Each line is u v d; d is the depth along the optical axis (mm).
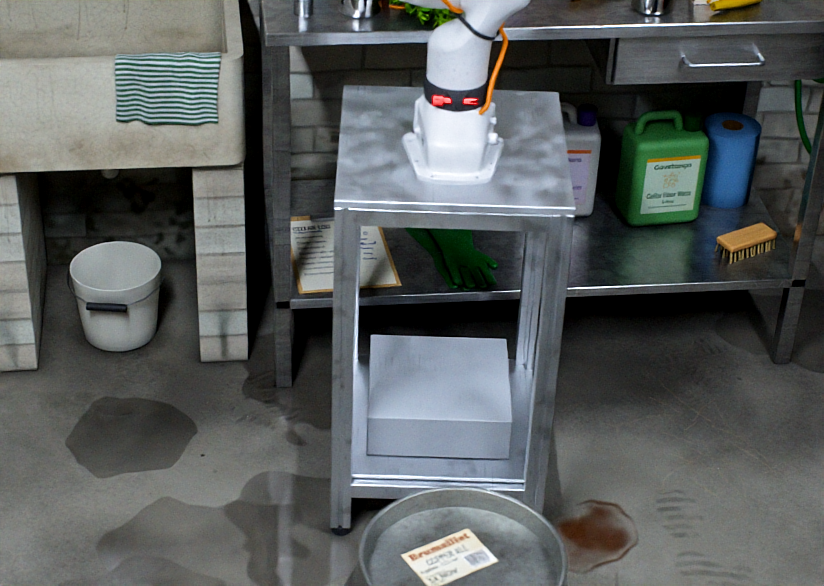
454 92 2990
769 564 3362
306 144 4067
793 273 3777
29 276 3721
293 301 3658
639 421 3731
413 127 3115
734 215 4007
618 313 4078
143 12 3768
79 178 4047
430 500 2792
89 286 3941
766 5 3450
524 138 3140
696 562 3360
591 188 3919
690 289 3768
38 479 3508
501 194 2968
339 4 3340
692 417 3748
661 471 3591
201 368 3843
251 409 3724
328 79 3972
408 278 3740
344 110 3210
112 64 3366
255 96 3975
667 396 3809
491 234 3903
